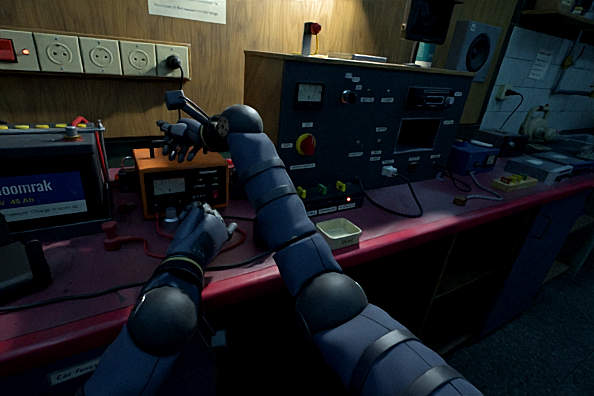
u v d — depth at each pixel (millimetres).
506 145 1478
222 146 523
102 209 626
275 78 717
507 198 1018
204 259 444
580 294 1945
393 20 1222
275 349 1386
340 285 382
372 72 797
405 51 1316
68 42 742
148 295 339
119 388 297
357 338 317
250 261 587
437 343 1400
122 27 810
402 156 990
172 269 382
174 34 874
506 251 1284
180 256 406
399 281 1177
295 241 421
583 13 1765
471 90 1647
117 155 943
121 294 487
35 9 717
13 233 557
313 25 698
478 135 1589
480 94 1701
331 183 882
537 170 1209
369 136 883
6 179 529
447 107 971
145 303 330
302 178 822
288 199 439
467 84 1008
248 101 868
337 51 1153
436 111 985
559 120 2357
